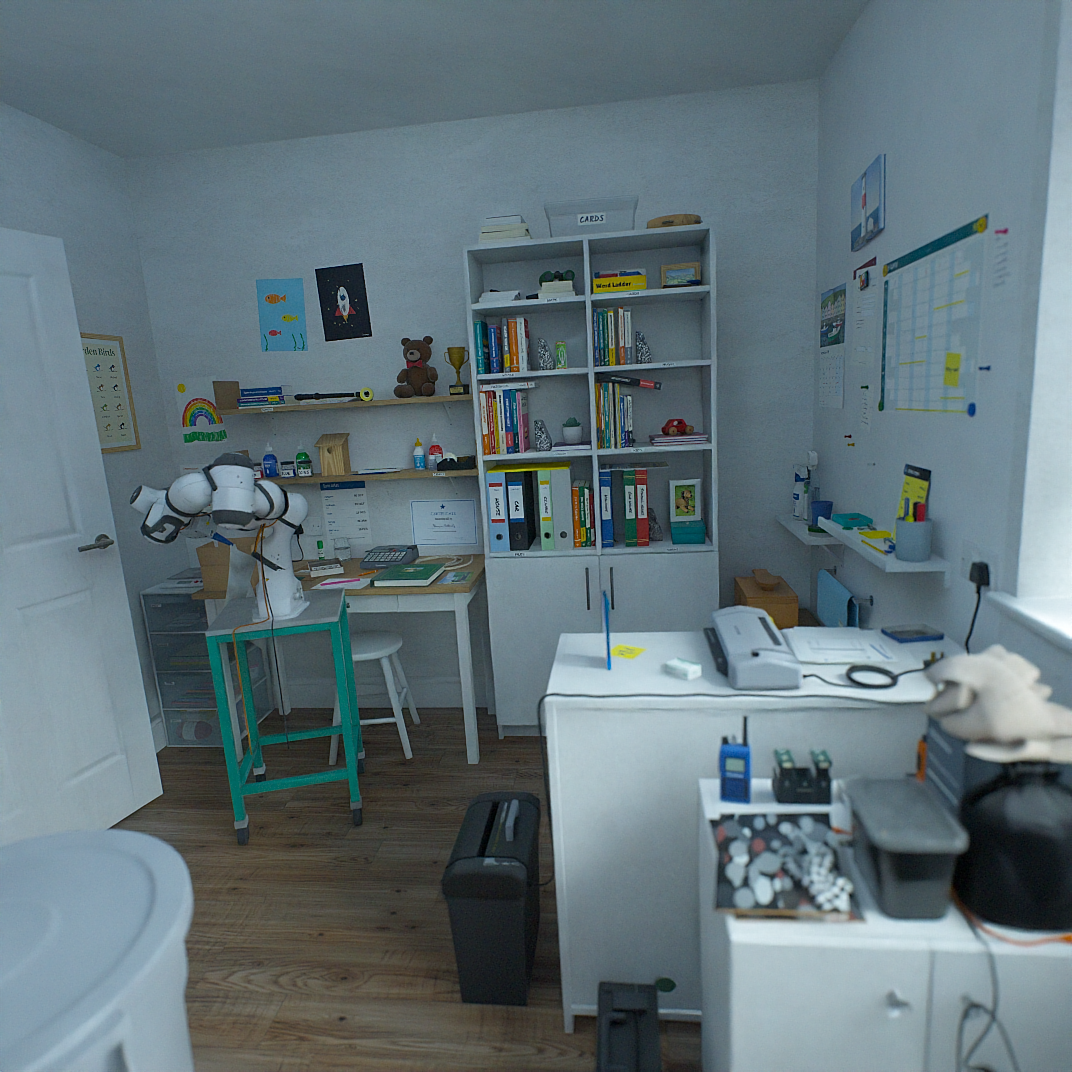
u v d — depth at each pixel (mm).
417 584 2624
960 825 977
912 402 1866
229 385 3021
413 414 3031
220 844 2345
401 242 2892
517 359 2661
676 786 1433
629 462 2934
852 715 1358
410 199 2853
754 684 1388
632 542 2736
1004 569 1442
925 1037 955
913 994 944
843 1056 976
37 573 2221
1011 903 933
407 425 3045
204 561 2716
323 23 2013
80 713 2362
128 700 2523
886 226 2002
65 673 2312
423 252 2889
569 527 2752
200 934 1945
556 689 1468
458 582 2640
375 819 2432
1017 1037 938
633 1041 1310
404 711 3266
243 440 3150
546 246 2578
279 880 2148
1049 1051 936
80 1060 809
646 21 2113
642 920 1506
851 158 2274
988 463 1490
